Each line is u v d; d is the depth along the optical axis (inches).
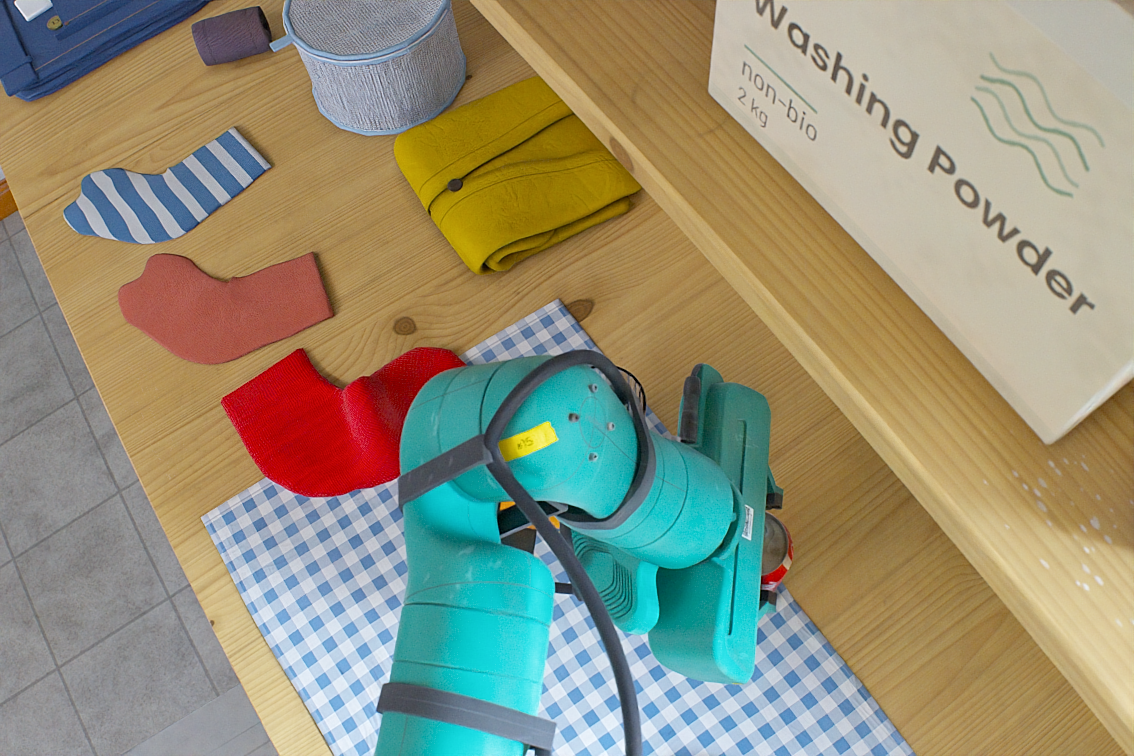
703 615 23.33
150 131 41.85
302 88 42.18
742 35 16.61
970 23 11.76
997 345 15.11
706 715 29.92
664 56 19.42
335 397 35.14
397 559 32.78
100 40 42.80
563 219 36.69
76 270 38.93
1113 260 11.82
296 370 35.80
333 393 35.21
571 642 31.20
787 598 31.27
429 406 18.73
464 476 18.35
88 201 40.23
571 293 36.72
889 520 32.16
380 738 16.55
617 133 18.72
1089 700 14.16
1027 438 15.46
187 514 34.01
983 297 14.76
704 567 23.76
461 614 16.57
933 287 15.84
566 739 29.92
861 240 17.02
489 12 20.84
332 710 30.74
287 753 30.29
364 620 31.96
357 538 33.19
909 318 16.54
